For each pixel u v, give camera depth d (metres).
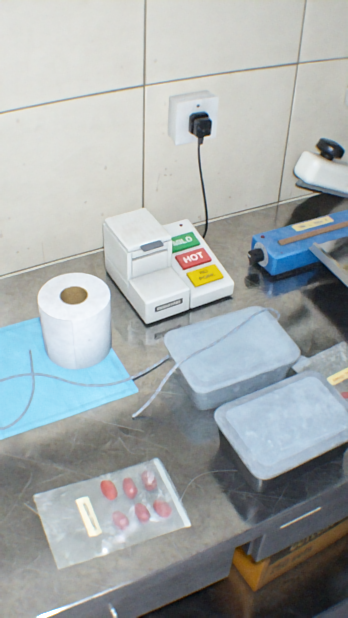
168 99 1.061
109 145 1.065
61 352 0.948
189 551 0.755
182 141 1.084
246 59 1.079
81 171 1.072
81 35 0.920
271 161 1.255
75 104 0.989
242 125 1.167
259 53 1.083
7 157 0.991
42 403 0.918
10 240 1.090
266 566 1.311
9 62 0.895
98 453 0.859
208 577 0.851
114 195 1.134
